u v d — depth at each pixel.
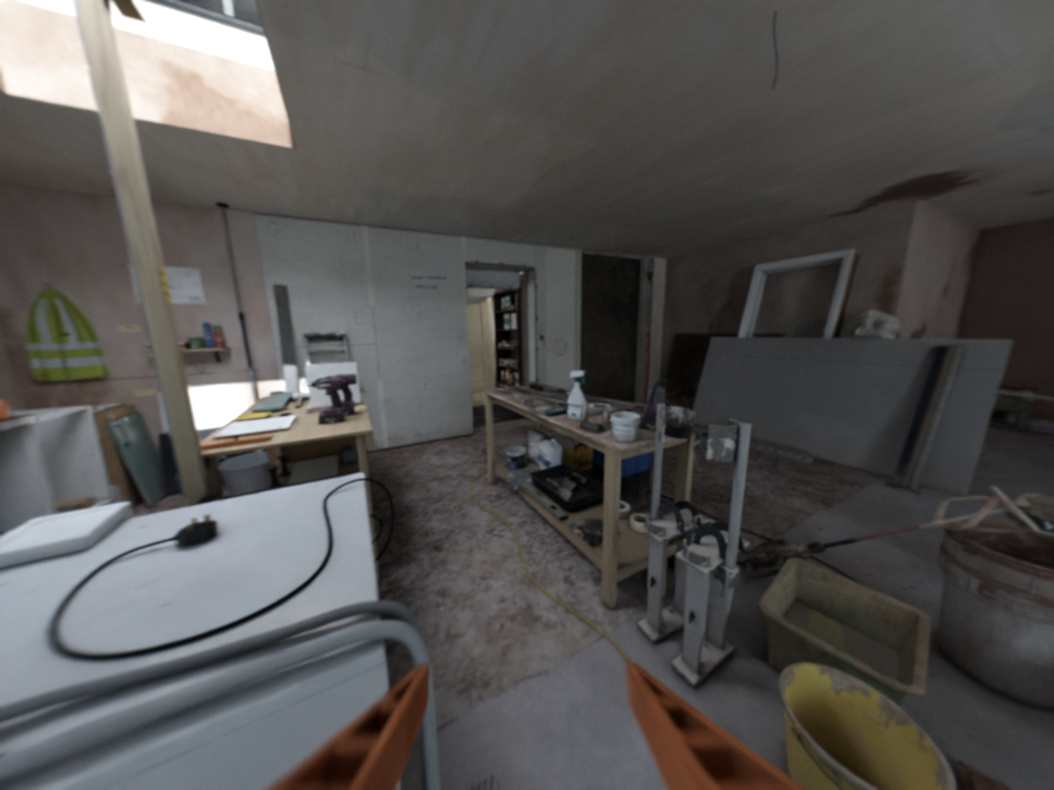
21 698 0.359
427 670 0.117
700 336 4.875
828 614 1.376
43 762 0.295
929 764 0.802
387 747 0.082
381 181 2.350
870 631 1.280
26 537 0.604
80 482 2.294
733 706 1.129
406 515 2.358
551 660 1.301
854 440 2.988
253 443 1.418
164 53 1.623
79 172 2.123
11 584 0.528
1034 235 3.692
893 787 0.873
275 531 0.654
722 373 4.124
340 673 0.383
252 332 2.997
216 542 0.624
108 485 2.367
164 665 0.377
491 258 3.933
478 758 1.008
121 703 0.352
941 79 1.485
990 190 2.784
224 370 2.945
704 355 4.748
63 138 1.762
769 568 1.577
